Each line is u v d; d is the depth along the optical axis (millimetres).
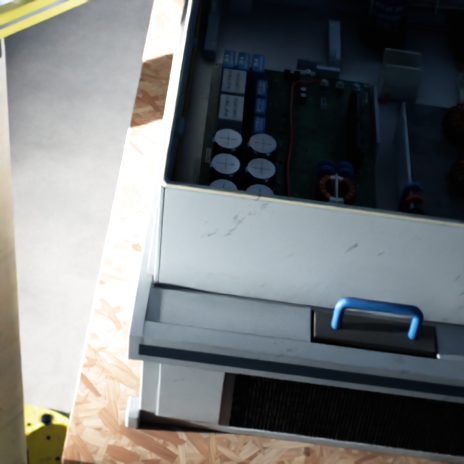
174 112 1057
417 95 1336
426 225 992
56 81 2836
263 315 1049
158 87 1519
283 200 986
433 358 1042
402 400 1068
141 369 1067
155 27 1622
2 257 1496
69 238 2439
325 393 1069
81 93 2812
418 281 1038
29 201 2509
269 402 1093
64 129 2703
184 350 1021
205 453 1100
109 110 2775
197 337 1020
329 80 1281
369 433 1105
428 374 1019
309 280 1048
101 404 1129
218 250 1032
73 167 2607
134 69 2909
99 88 2834
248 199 988
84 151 2653
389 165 1236
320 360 1017
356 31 1422
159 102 1496
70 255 2402
